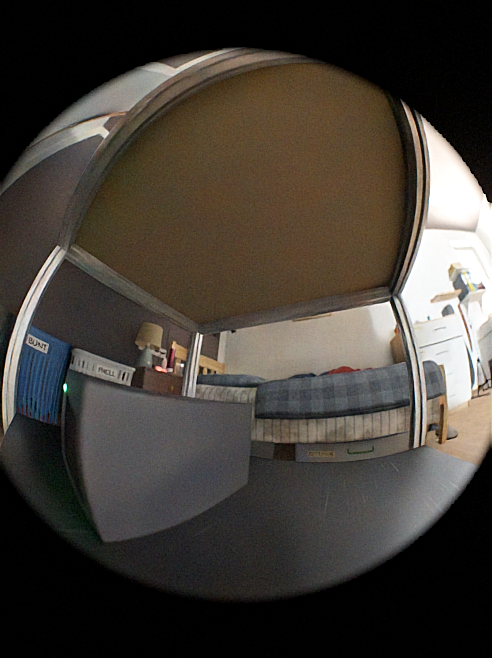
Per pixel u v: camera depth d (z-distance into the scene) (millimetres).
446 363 645
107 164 119
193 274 438
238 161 177
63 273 686
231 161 177
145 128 96
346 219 243
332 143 119
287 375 1837
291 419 750
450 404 486
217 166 185
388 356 1329
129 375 806
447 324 698
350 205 213
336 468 247
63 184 472
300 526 91
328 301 483
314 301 503
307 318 1977
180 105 75
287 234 304
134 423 109
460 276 723
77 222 204
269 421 843
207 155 166
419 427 202
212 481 162
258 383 1134
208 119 107
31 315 179
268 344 2116
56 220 545
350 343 1615
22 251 340
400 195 148
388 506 61
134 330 1219
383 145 80
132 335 1196
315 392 743
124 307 1156
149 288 499
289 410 743
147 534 55
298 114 88
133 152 134
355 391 639
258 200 242
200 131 125
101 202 207
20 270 357
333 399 673
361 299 421
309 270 393
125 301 1169
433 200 798
